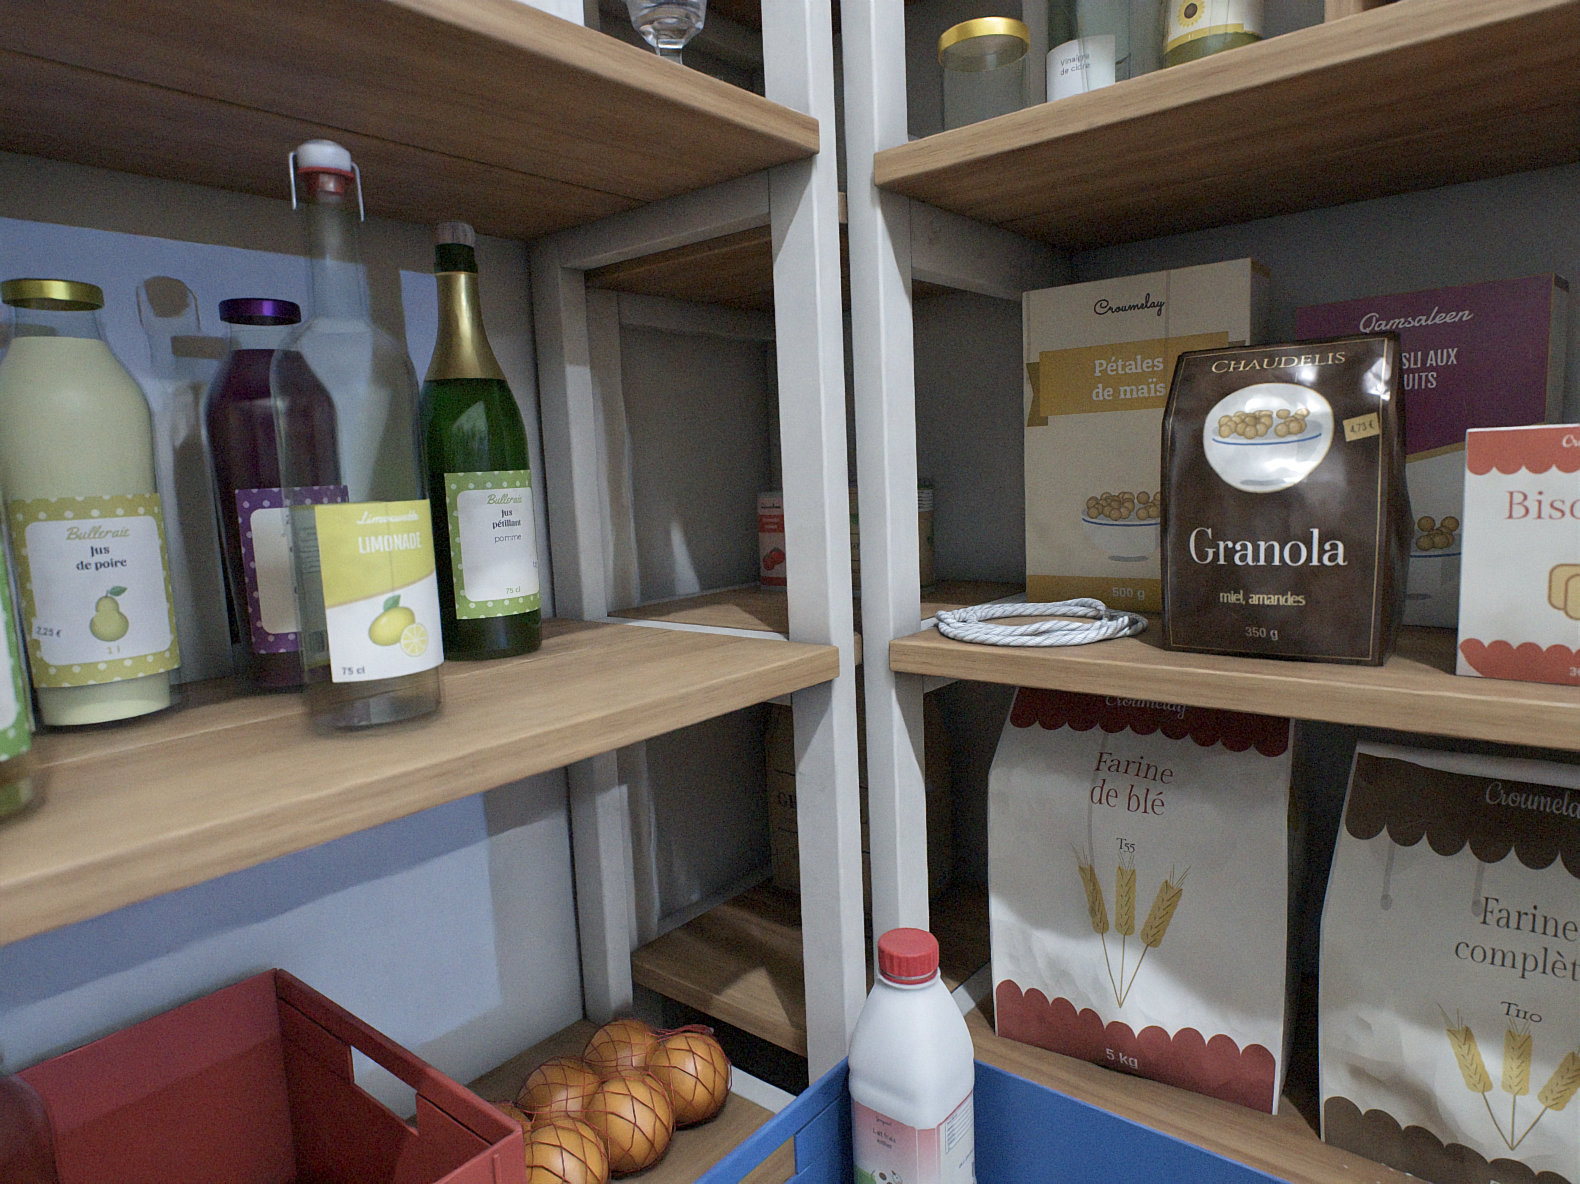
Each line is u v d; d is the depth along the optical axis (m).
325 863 0.809
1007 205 0.787
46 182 0.644
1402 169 0.732
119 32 0.469
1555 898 0.626
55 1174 0.653
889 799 0.786
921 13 1.065
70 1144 0.659
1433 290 0.686
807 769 0.782
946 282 0.839
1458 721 0.528
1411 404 0.703
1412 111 0.604
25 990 0.656
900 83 0.738
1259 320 0.781
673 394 1.086
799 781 0.789
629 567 1.004
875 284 0.735
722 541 1.157
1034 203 0.784
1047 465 0.873
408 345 0.844
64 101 0.547
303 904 0.796
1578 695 0.512
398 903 0.860
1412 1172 0.667
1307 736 0.909
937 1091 0.640
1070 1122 0.670
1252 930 0.732
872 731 0.788
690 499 1.113
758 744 1.225
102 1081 0.672
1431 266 0.805
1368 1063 0.672
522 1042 0.969
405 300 0.840
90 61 0.499
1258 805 0.720
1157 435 0.812
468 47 0.502
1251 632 0.624
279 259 0.759
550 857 0.985
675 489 1.095
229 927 0.753
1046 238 0.912
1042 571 0.889
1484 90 0.573
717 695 0.642
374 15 0.464
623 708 0.581
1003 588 1.027
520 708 0.587
